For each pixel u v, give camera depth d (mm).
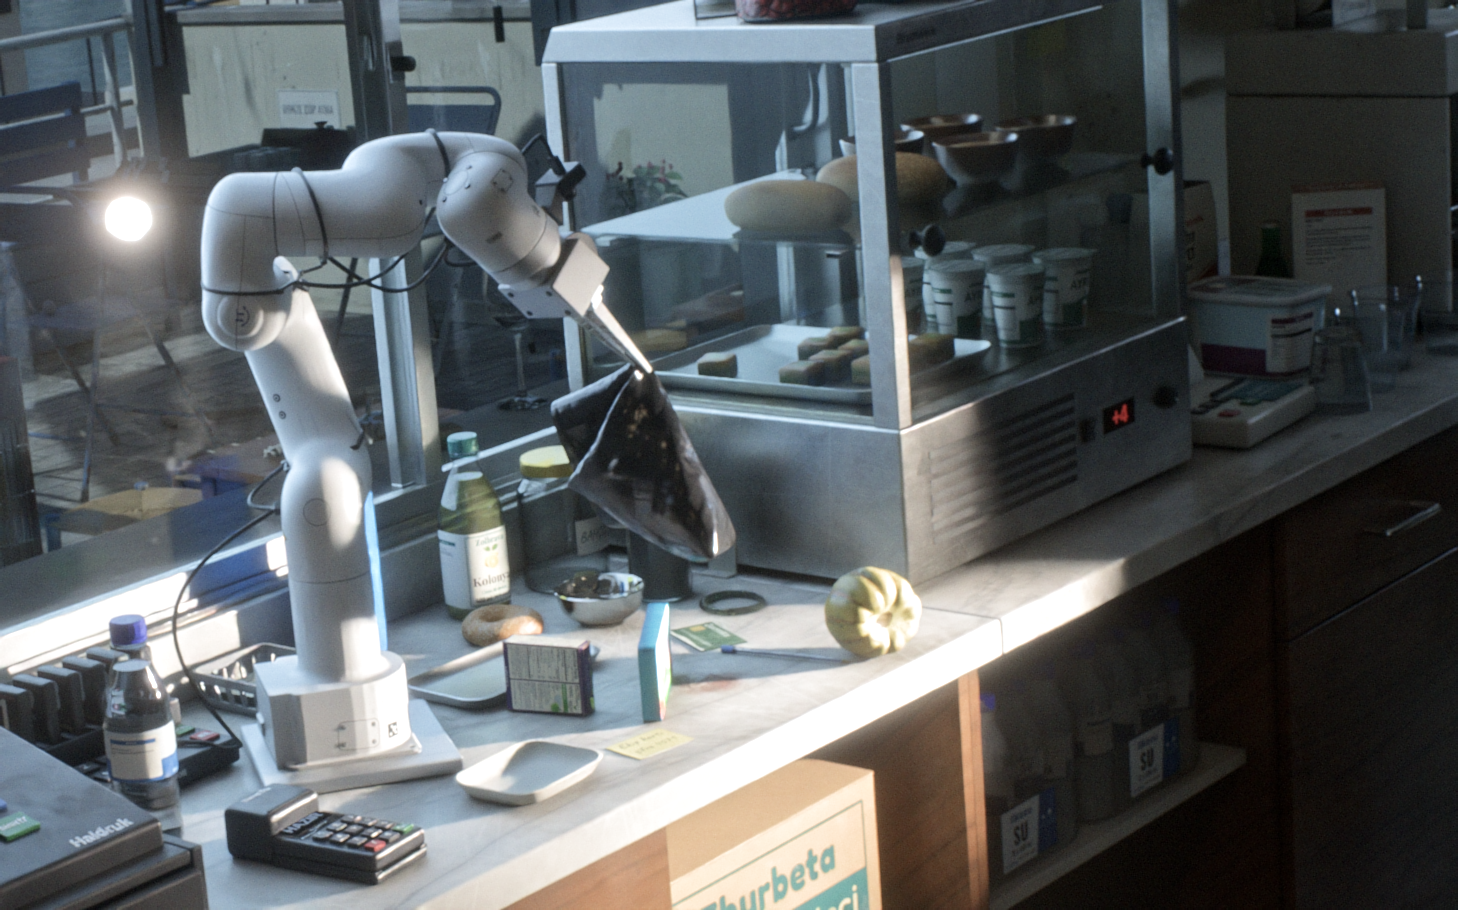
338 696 2774
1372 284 4005
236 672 3119
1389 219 4101
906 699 2946
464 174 2681
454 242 2697
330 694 2772
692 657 3040
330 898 2506
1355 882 3743
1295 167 4184
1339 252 4006
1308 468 3494
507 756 2770
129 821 2368
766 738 2788
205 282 2730
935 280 3451
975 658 3027
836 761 3237
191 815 2741
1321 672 3621
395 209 2676
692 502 2778
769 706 2866
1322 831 3665
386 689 2791
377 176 2692
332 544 2762
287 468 2867
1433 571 3812
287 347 2851
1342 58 4094
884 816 3207
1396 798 3801
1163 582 3637
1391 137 4070
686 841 2949
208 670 3064
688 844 2941
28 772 2434
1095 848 3380
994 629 3047
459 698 2941
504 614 3184
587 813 2637
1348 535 3635
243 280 2716
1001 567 3231
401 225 2678
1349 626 3661
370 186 2685
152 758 2632
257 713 2990
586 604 3139
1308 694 3603
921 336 3374
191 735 2873
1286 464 3515
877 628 2949
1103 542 3283
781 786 3070
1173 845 3719
